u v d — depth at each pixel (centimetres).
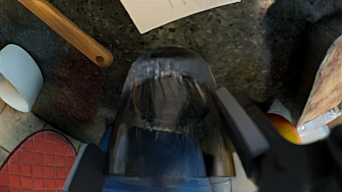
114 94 15.3
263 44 9.5
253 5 7.3
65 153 21.3
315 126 14.1
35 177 13.9
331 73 7.0
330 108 12.0
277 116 13.9
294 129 11.6
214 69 12.1
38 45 9.8
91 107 17.7
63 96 16.1
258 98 15.0
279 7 6.8
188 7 7.9
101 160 7.9
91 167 6.9
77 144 28.4
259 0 6.9
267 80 12.6
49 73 12.8
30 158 14.6
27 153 14.5
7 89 11.1
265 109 16.9
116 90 14.8
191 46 10.5
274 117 13.8
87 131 24.4
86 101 16.6
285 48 9.4
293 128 11.7
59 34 8.5
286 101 15.3
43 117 22.1
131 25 9.2
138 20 8.7
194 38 9.9
